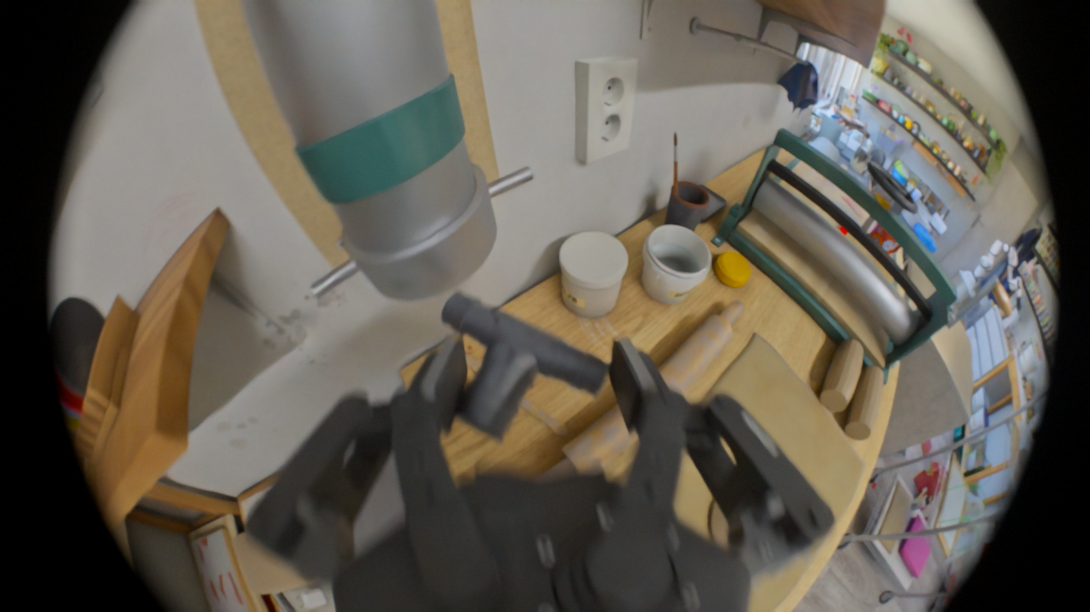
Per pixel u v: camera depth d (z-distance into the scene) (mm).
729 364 374
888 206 229
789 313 415
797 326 398
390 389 432
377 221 109
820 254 377
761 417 318
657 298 441
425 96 86
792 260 432
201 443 167
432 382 87
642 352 116
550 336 127
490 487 52
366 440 68
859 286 318
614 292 398
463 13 150
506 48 207
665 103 385
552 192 379
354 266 143
